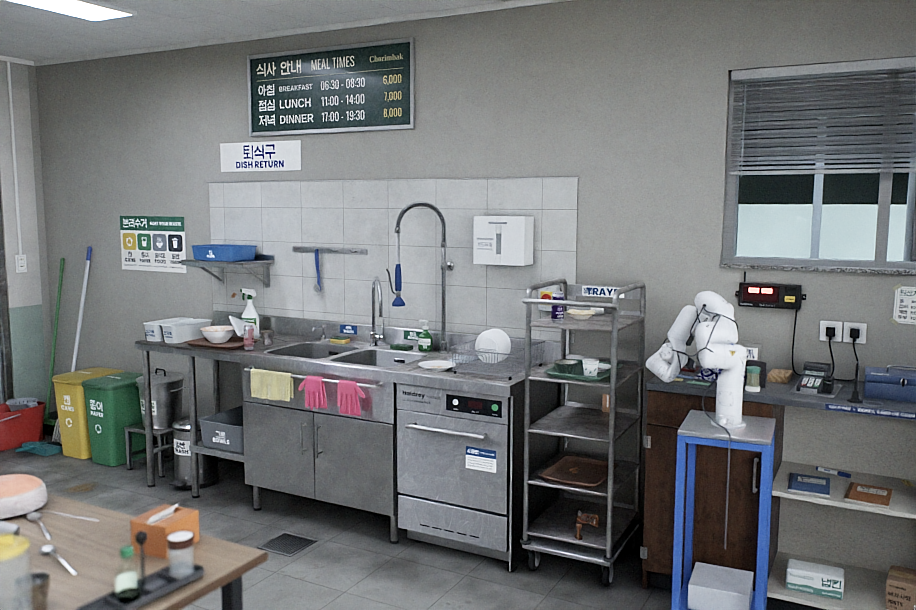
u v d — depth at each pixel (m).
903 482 3.380
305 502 4.591
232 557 2.152
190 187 5.280
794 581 3.315
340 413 4.064
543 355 4.170
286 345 4.605
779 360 3.641
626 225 3.913
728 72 3.621
